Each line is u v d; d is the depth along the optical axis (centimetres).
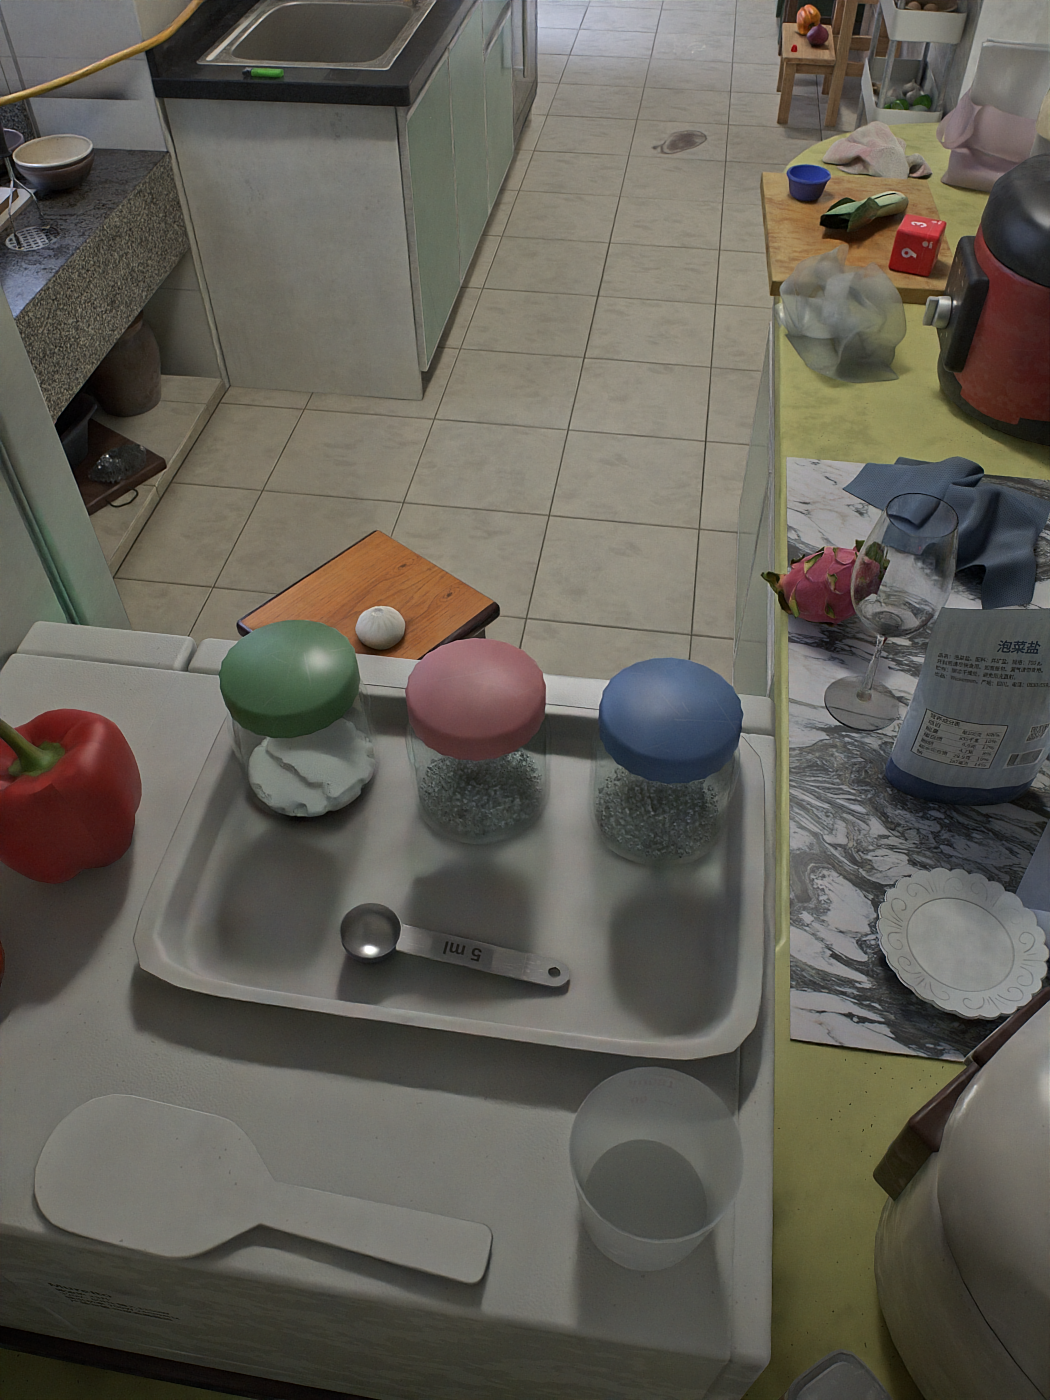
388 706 62.5
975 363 129.4
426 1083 48.9
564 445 259.3
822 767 98.4
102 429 253.6
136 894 55.7
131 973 52.7
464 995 51.6
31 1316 59.9
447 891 55.4
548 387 275.7
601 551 233.3
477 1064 49.5
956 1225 54.7
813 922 87.8
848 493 124.8
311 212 239.6
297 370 270.9
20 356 66.5
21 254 199.8
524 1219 45.0
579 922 54.2
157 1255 43.7
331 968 52.6
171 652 67.3
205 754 61.8
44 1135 47.4
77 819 52.1
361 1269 43.8
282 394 275.0
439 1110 48.1
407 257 244.2
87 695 64.9
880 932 84.3
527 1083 48.9
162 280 235.7
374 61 225.0
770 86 415.4
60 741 54.7
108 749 53.7
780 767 99.3
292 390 275.5
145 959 51.2
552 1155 46.7
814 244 161.2
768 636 143.4
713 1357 41.7
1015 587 112.3
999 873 90.7
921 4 297.9
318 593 160.5
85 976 52.6
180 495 247.8
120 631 68.6
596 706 64.0
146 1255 44.2
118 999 51.8
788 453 130.5
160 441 255.2
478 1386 54.4
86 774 52.1
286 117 224.9
